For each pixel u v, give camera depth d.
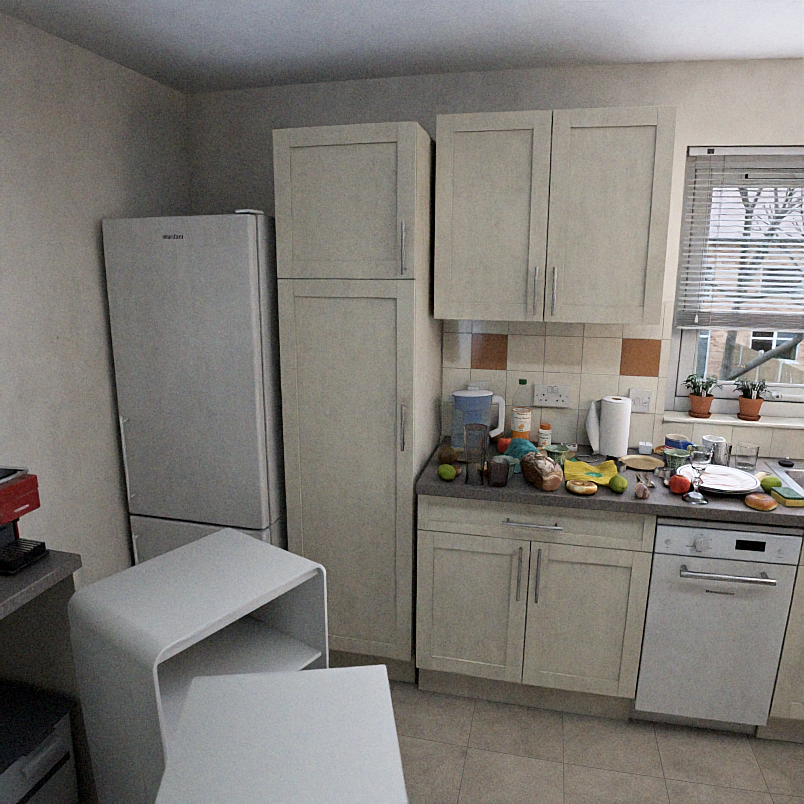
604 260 2.062
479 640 2.191
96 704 1.414
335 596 2.332
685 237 2.287
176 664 1.607
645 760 1.997
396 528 2.199
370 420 2.143
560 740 2.096
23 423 1.879
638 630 2.031
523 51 2.087
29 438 1.905
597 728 2.149
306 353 2.148
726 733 2.106
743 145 2.162
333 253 2.048
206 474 2.230
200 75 2.353
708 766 1.961
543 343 2.476
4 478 1.399
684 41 1.945
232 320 2.074
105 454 2.261
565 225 2.061
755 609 1.919
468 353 2.559
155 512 2.324
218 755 0.946
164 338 2.153
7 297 1.793
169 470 2.266
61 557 1.526
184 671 1.579
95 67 2.076
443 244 2.173
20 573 1.440
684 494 1.972
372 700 1.077
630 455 2.349
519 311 2.159
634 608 2.018
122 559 2.383
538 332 2.472
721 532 1.891
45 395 1.962
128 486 2.278
